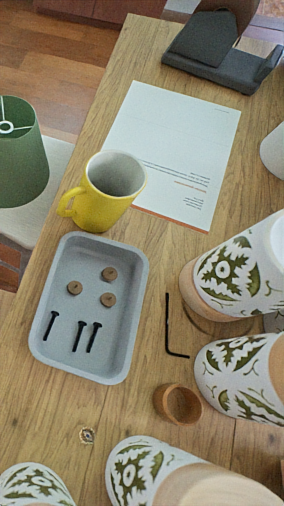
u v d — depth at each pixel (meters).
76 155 0.485
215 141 0.488
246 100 0.521
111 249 0.397
